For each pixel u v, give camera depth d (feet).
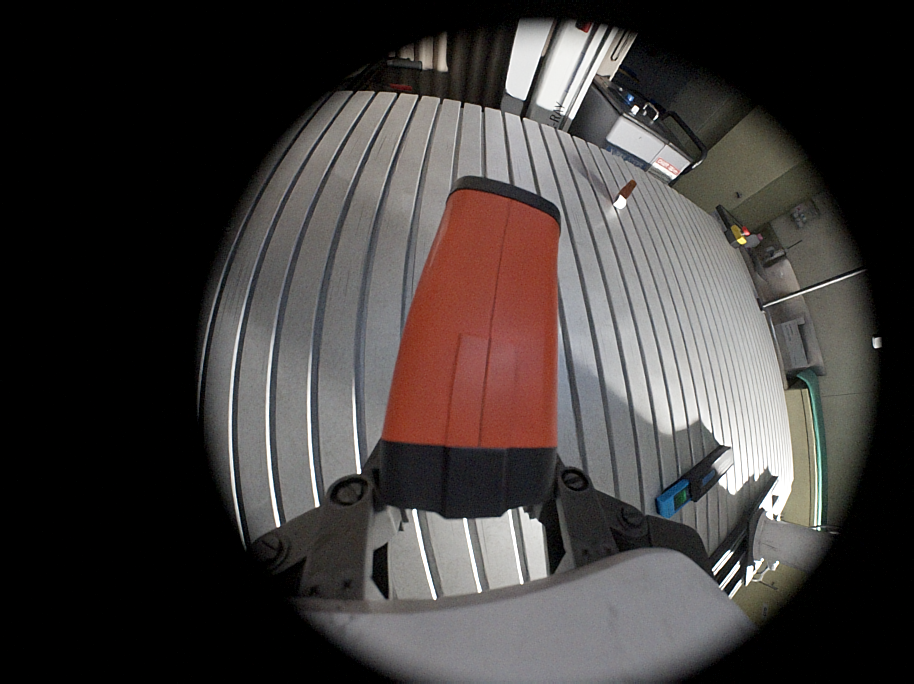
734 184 2.466
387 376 0.531
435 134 0.760
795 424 1.917
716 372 1.179
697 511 0.886
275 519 0.327
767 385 1.625
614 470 0.762
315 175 0.515
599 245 0.971
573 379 0.766
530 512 0.233
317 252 0.498
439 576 0.460
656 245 1.204
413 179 0.672
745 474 1.154
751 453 1.238
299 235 0.481
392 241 0.602
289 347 0.431
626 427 0.800
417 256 0.627
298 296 0.459
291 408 0.410
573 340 0.786
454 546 0.497
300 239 0.489
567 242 0.890
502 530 0.556
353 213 0.561
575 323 0.806
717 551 0.883
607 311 0.887
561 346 0.760
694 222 1.665
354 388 0.493
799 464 1.817
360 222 0.568
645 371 0.923
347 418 0.468
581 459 0.741
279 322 0.437
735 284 1.751
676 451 0.903
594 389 0.777
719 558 0.829
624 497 0.733
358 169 0.597
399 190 0.642
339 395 0.471
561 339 0.767
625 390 0.835
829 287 2.072
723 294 1.532
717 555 0.863
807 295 2.424
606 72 1.815
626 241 1.106
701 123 2.684
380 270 0.572
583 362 0.783
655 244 1.202
